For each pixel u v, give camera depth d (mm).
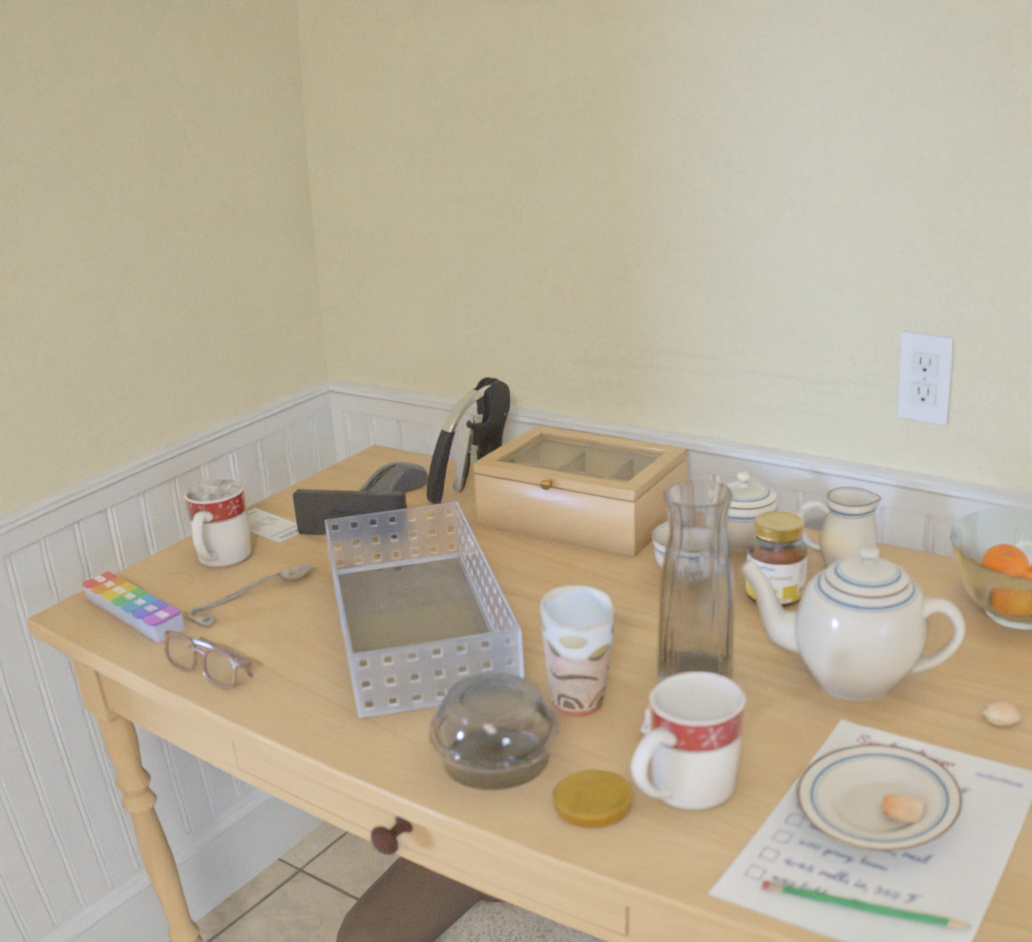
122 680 1153
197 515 1335
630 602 1247
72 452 1439
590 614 1060
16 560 1374
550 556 1373
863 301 1293
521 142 1493
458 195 1586
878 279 1271
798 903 764
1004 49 1072
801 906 760
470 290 1634
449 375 1714
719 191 1353
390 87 1586
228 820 1801
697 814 881
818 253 1306
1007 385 1217
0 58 1201
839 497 1287
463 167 1563
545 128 1463
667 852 838
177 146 1496
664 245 1426
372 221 1696
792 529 1177
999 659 1060
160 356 1549
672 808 892
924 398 1283
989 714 955
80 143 1348
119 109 1390
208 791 1760
